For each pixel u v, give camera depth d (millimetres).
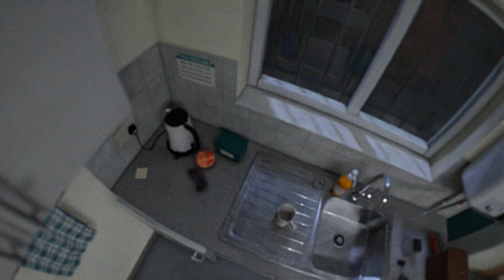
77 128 353
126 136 900
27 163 250
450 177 755
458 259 640
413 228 918
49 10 203
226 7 655
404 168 849
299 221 924
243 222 903
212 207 925
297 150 1084
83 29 282
